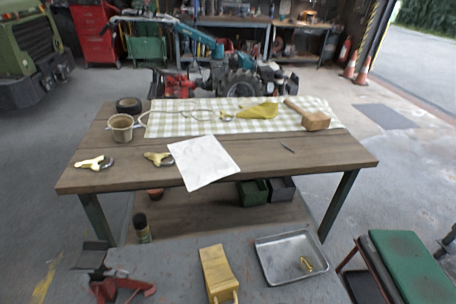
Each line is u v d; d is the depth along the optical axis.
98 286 0.593
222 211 1.375
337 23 4.528
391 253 0.963
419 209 1.805
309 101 1.362
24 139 2.194
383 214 1.742
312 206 1.760
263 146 0.974
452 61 5.932
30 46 2.444
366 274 1.232
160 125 1.048
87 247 0.572
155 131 1.006
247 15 3.927
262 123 1.118
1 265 1.278
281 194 1.418
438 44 7.808
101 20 3.403
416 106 3.433
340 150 0.987
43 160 1.978
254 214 1.372
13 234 1.427
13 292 1.178
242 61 2.628
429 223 1.702
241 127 1.079
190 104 1.235
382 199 1.866
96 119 1.062
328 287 0.802
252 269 0.835
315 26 4.096
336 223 1.648
